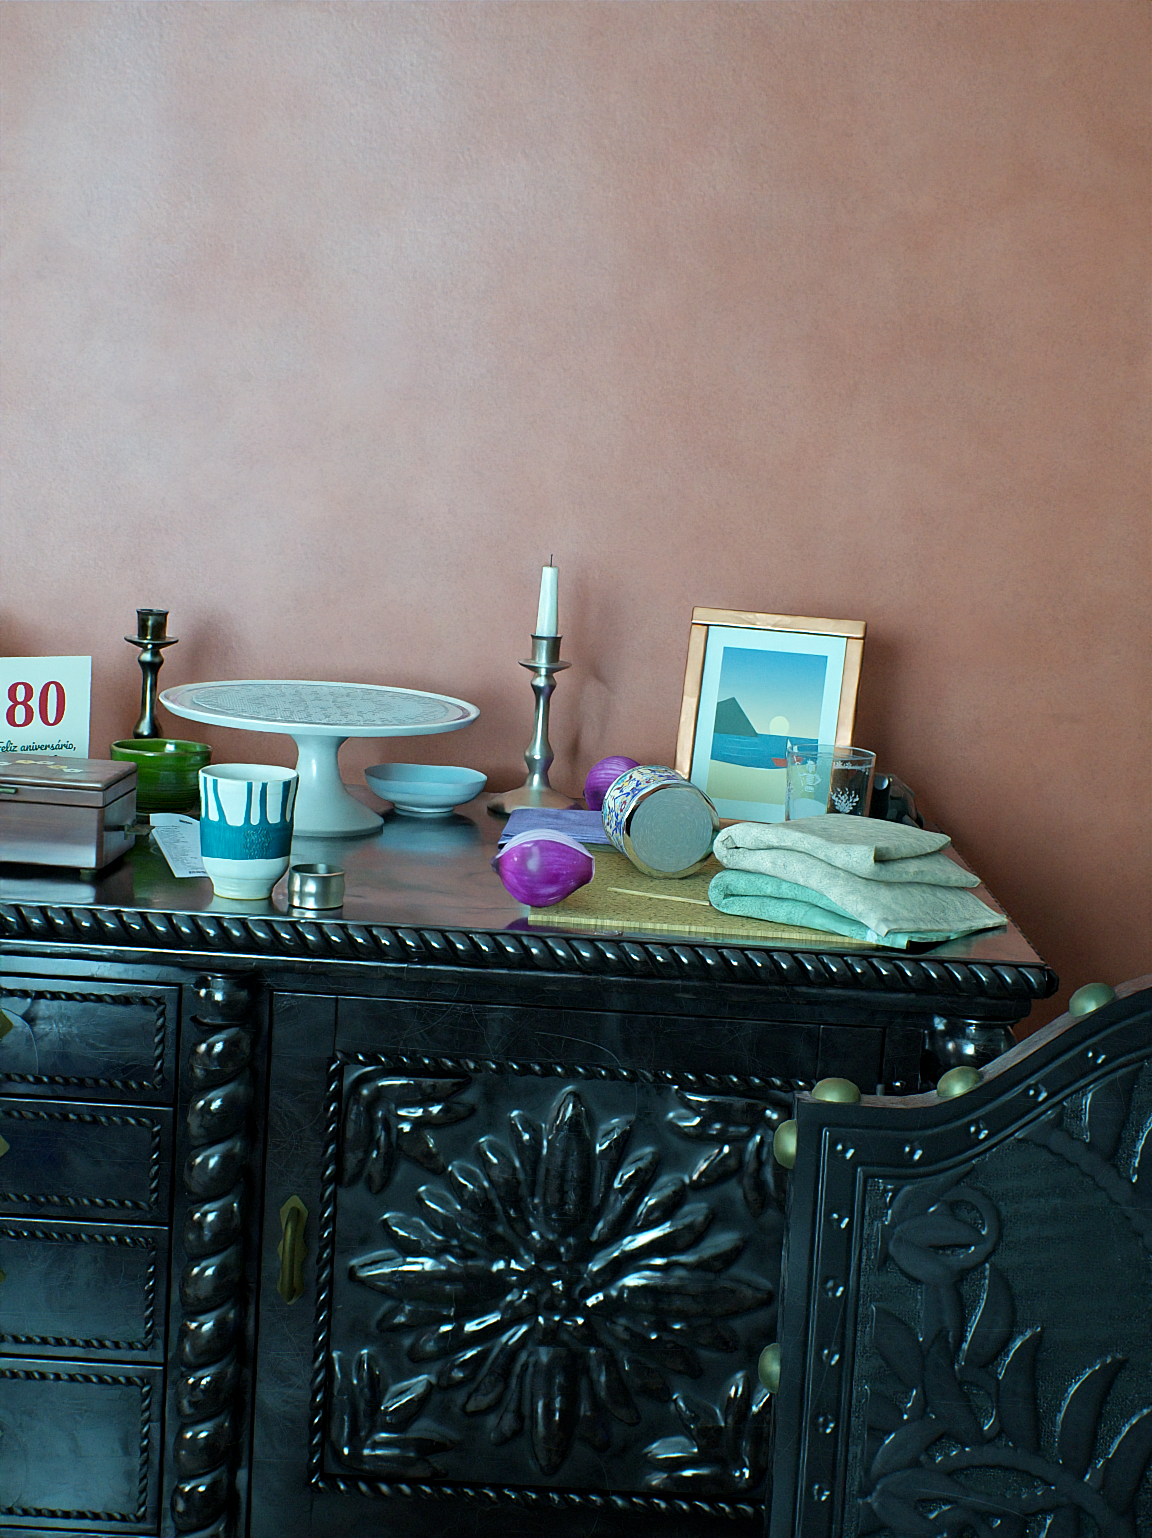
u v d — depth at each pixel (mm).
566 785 2645
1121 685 2629
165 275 2560
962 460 2591
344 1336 2085
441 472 2593
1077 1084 1229
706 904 2071
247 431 2586
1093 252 2557
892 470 2593
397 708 2321
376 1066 2047
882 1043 2050
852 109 2535
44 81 2529
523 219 2552
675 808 2157
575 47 2525
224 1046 1985
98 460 2590
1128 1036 1229
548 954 1947
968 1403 1235
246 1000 1987
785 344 2572
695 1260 2063
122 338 2570
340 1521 2101
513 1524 2102
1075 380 2578
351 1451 2087
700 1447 2090
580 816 2409
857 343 2572
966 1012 1978
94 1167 2052
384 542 2604
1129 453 2590
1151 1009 1229
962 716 2634
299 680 2462
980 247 2557
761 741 2400
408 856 2216
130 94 2531
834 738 2385
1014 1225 1231
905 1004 1976
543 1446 2088
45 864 2049
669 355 2574
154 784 2284
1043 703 2632
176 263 2558
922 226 2553
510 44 2524
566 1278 2065
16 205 2549
